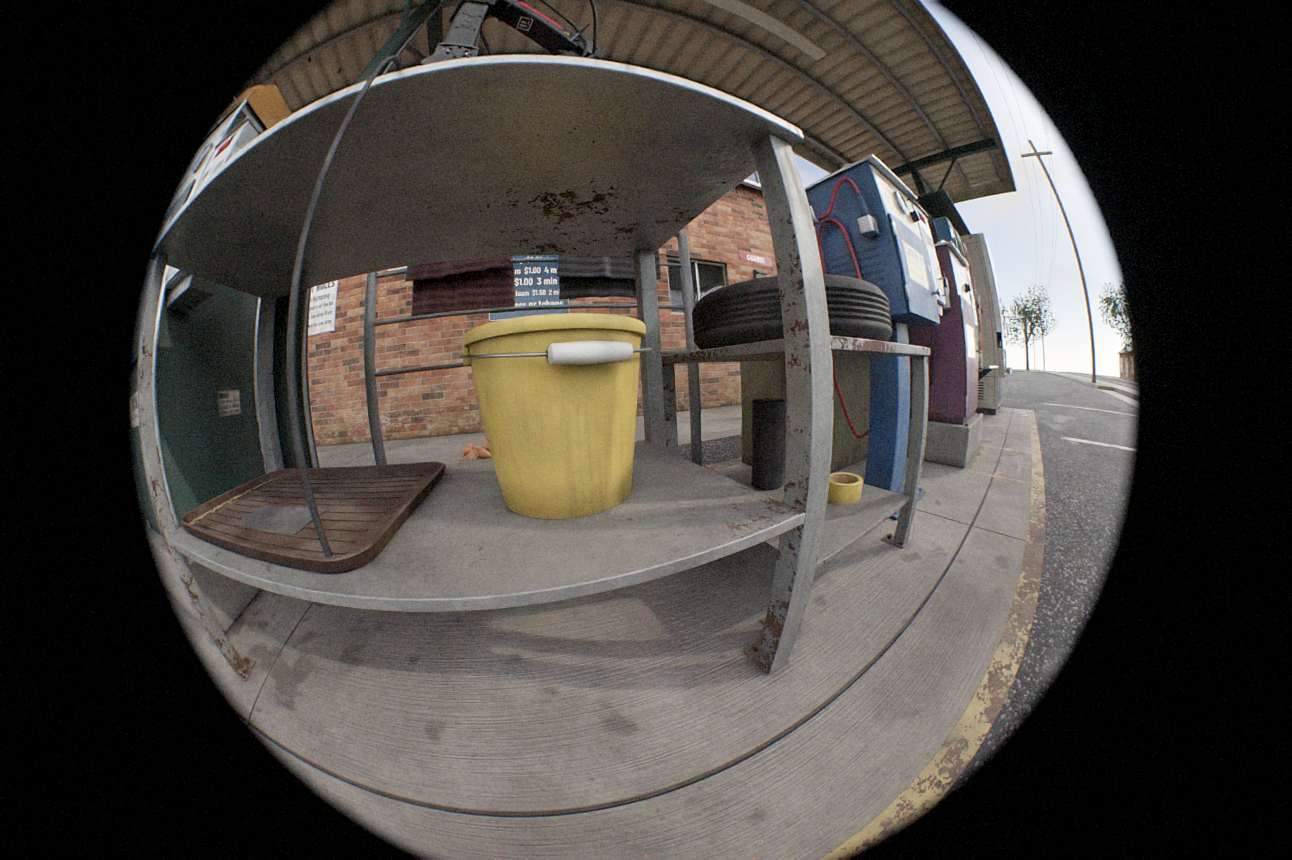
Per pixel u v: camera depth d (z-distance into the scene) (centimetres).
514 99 20.1
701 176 39.0
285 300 43.9
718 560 71.4
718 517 33.2
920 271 65.2
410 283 258.4
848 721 19.5
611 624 51.4
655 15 84.1
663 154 33.6
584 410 33.4
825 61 95.5
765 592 55.9
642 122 26.8
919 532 59.3
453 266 84.3
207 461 21.7
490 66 14.5
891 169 197.4
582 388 32.9
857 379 122.4
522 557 26.5
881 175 60.0
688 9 75.9
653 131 28.6
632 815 12.0
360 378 246.4
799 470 32.1
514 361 31.1
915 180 175.3
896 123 130.1
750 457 145.1
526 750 21.7
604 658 42.2
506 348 30.9
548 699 32.2
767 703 28.3
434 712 24.1
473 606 19.7
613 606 57.1
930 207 131.1
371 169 22.4
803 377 30.7
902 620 34.2
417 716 21.9
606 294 107.1
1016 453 76.7
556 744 23.6
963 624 23.8
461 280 90.1
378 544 22.7
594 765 20.4
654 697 33.2
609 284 107.4
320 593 14.3
